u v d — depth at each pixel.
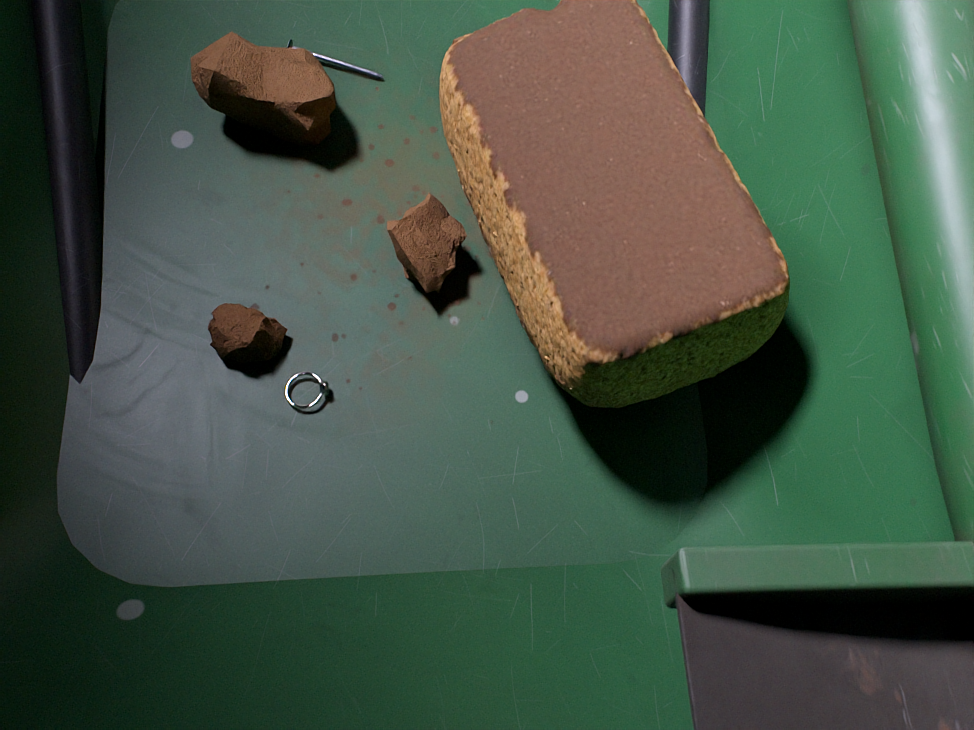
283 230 0.572
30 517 0.490
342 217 0.579
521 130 0.486
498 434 0.533
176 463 0.514
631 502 0.523
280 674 0.450
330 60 0.616
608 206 0.467
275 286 0.558
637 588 0.496
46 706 0.432
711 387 0.547
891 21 0.303
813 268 0.508
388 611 0.480
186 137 0.592
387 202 0.585
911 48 0.297
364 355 0.545
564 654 0.463
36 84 0.568
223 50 0.558
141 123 0.594
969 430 0.264
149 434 0.519
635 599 0.491
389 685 0.445
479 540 0.509
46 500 0.499
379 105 0.612
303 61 0.584
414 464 0.523
